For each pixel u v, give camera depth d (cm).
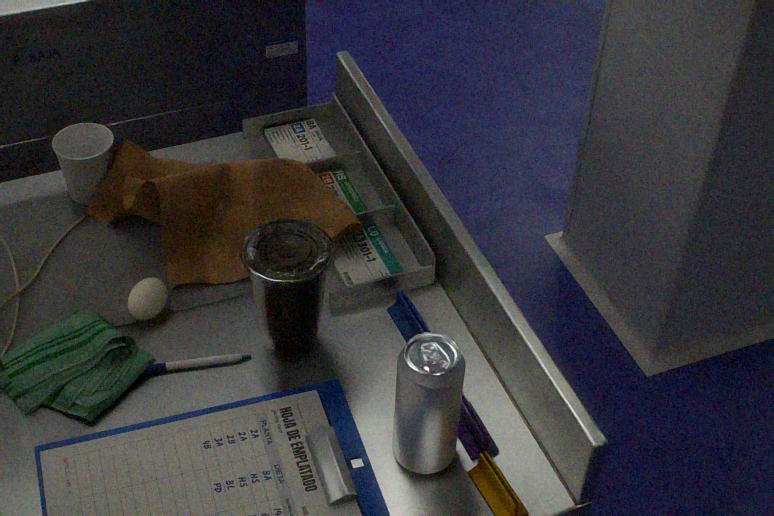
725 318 248.2
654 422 236.7
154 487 114.1
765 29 191.7
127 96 197.2
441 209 131.7
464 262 127.9
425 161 298.4
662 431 235.0
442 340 109.7
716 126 205.0
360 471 116.3
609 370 246.9
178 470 115.7
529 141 305.8
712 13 198.5
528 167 297.6
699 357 250.2
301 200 141.4
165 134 205.6
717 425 236.6
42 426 119.9
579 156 257.0
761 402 241.4
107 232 142.1
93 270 137.0
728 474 227.5
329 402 122.8
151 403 122.5
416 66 330.5
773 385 244.9
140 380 124.8
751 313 250.9
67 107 194.2
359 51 335.5
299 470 116.1
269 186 138.9
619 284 254.4
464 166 297.2
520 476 116.7
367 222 142.8
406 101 317.8
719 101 202.3
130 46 190.9
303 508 112.8
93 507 112.3
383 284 133.7
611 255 254.6
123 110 198.8
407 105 316.4
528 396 119.6
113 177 142.5
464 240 127.9
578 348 251.4
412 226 138.3
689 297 237.4
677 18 208.7
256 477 115.3
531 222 281.7
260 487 114.5
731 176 215.2
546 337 253.5
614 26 230.0
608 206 250.5
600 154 248.2
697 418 237.8
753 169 216.3
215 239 139.4
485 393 124.7
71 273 136.5
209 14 192.5
